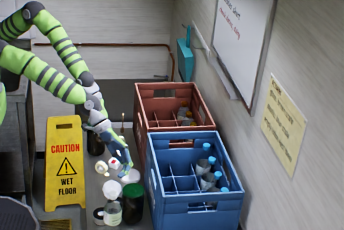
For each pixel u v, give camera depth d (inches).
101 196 83.42
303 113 57.42
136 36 131.51
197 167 84.09
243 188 78.32
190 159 86.00
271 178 67.14
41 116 138.98
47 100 136.68
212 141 84.80
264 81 68.87
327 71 51.79
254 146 73.20
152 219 78.52
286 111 61.75
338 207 50.15
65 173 125.90
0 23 88.38
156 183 73.96
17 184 123.90
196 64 106.04
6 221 109.48
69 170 125.96
